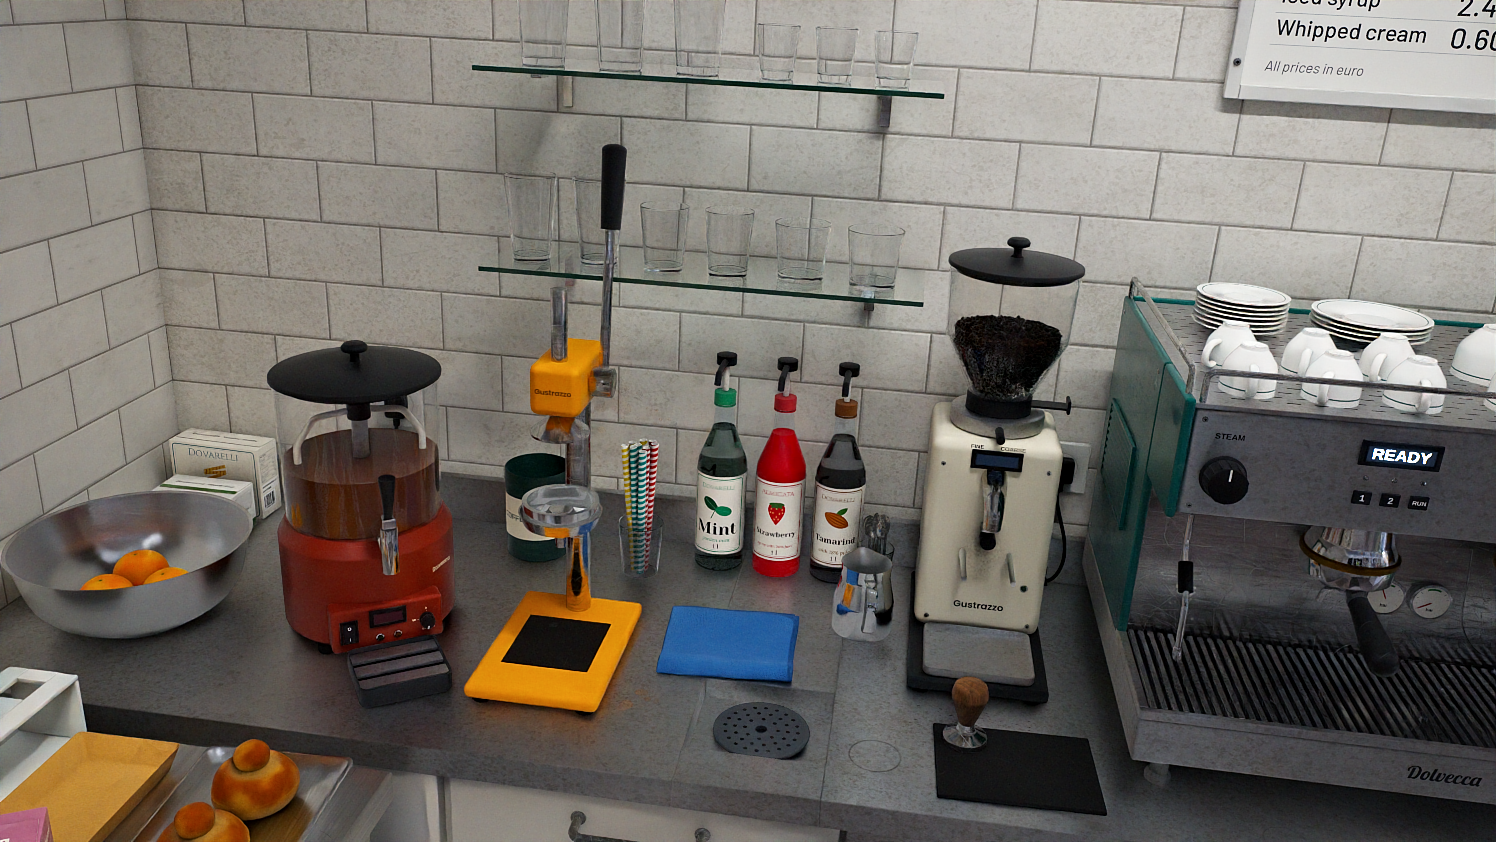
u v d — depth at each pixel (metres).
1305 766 1.402
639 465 1.841
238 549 1.708
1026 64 1.730
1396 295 1.765
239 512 1.818
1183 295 1.809
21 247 1.722
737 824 1.498
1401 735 1.385
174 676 1.610
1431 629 1.533
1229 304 1.579
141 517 1.852
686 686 1.644
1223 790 1.484
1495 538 1.334
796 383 1.945
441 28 1.834
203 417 2.126
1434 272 1.747
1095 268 1.815
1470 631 1.526
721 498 1.907
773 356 1.935
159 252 2.030
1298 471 1.340
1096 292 1.826
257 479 2.036
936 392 1.917
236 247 2.006
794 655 1.731
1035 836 1.405
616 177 1.530
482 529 2.065
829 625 1.816
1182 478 1.365
